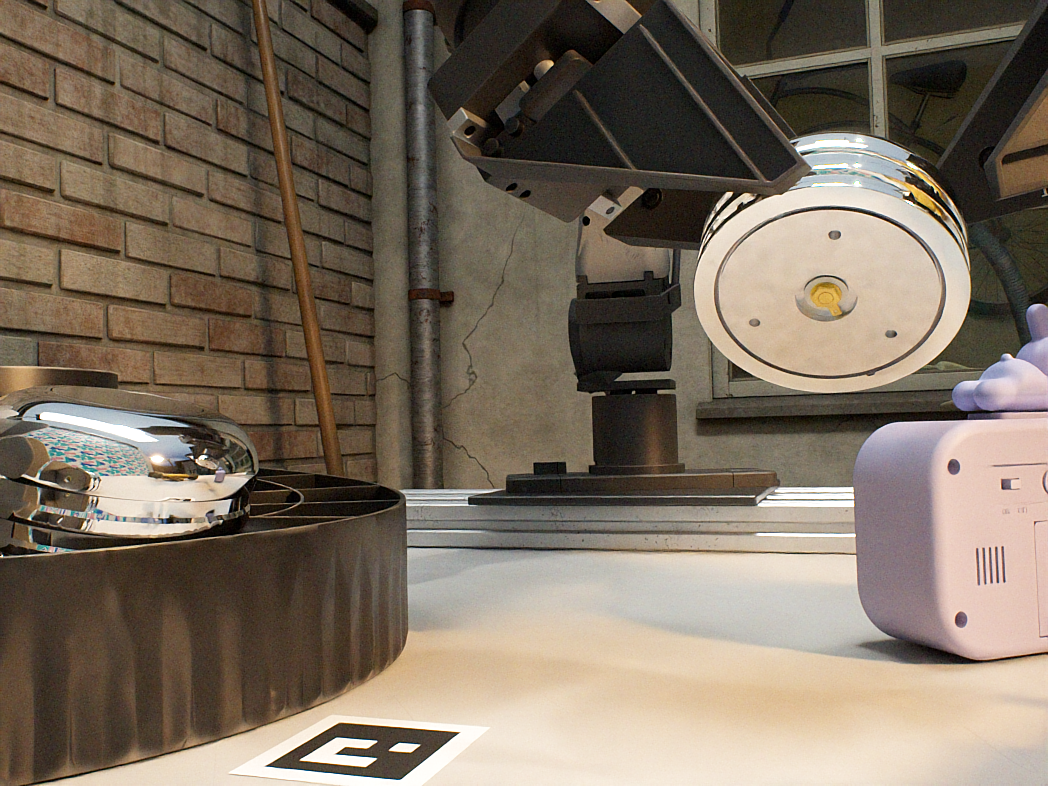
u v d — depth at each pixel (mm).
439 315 2311
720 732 247
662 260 646
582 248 654
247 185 1946
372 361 2396
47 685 223
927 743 235
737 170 257
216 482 253
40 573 223
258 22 1835
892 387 2007
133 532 240
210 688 248
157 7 1720
